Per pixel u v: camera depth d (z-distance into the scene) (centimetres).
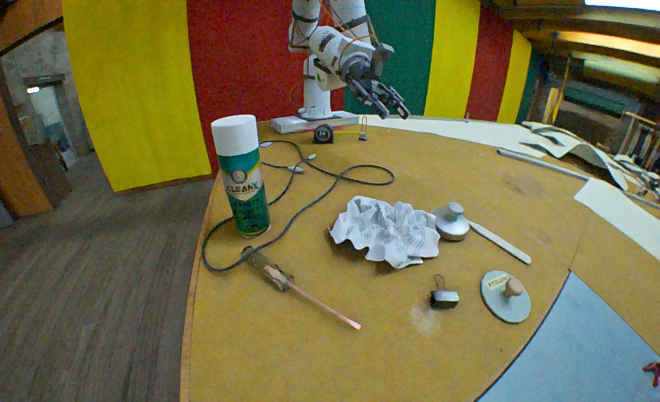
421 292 22.4
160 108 155.0
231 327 18.4
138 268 103.0
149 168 176.9
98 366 44.1
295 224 34.4
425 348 16.2
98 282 84.5
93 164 280.0
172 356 62.9
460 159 63.1
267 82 180.2
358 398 12.6
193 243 130.3
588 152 68.4
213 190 43.6
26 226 103.9
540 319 15.3
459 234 28.7
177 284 99.1
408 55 206.2
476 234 30.8
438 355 15.2
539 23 154.1
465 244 29.0
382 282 24.3
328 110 90.2
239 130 22.4
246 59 161.9
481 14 193.9
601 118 210.8
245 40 152.1
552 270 20.8
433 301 20.5
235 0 129.3
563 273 19.6
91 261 96.8
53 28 158.9
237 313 20.0
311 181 47.5
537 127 131.0
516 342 13.8
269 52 165.8
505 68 262.6
